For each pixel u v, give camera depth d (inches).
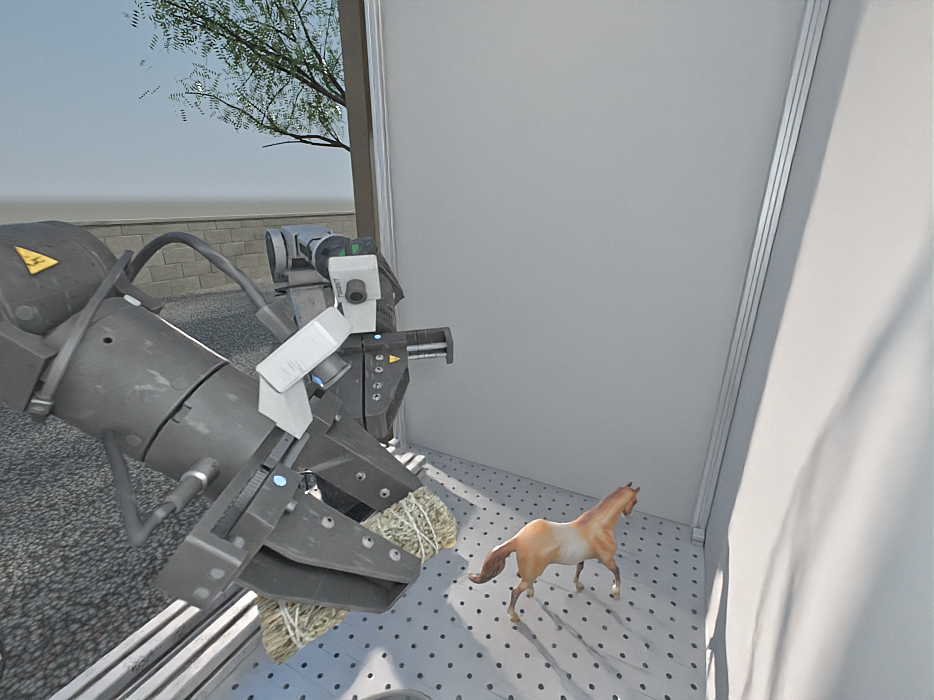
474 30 24.41
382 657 19.86
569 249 25.67
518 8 23.06
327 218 322.33
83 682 17.13
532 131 24.62
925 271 7.08
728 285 22.47
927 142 7.72
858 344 9.16
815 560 9.47
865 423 8.25
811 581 9.49
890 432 7.30
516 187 26.00
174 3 209.99
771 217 20.28
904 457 6.77
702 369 24.28
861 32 12.57
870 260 9.28
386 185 29.35
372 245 17.29
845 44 14.02
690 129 21.21
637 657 19.63
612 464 28.63
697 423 25.30
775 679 10.63
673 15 20.19
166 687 16.98
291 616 7.70
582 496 30.24
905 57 9.26
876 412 7.90
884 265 8.58
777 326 16.75
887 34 10.52
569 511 28.79
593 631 20.81
